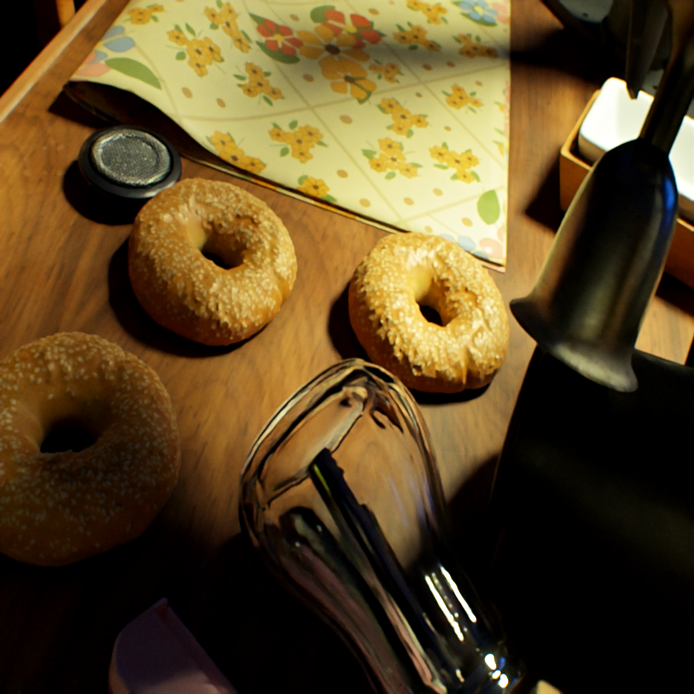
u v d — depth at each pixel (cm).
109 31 54.1
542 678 34.1
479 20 71.5
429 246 45.7
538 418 33.6
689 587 31.1
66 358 35.1
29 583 31.7
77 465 32.1
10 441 32.5
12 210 44.3
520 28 73.3
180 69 52.5
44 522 30.9
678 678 35.6
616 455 32.2
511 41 71.2
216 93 53.6
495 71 66.2
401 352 41.4
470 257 46.0
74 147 48.8
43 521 30.9
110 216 45.8
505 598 36.1
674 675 35.6
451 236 51.1
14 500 30.9
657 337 50.1
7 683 29.3
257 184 50.5
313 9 65.6
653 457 31.7
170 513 35.0
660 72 71.5
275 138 53.3
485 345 42.6
